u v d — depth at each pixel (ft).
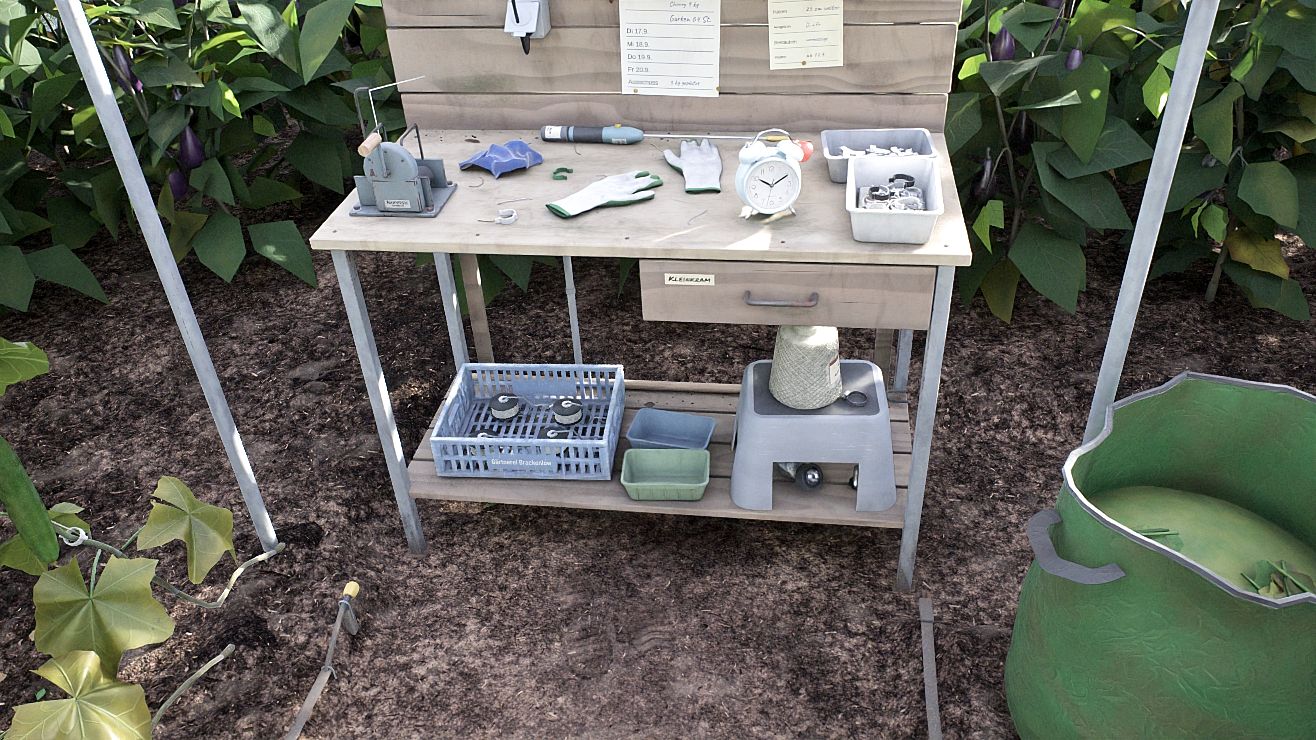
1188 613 4.416
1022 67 7.924
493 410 7.968
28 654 6.835
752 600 7.289
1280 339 9.124
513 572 7.636
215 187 10.020
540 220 6.210
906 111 6.976
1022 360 9.018
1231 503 5.593
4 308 9.962
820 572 7.478
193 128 10.031
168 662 6.731
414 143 7.342
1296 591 4.848
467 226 6.192
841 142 6.659
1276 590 4.893
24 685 6.613
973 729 5.964
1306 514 5.255
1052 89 8.295
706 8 6.765
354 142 14.224
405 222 6.281
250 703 6.407
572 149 7.103
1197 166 8.587
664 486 7.106
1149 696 4.691
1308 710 4.527
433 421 8.160
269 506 8.005
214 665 6.616
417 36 7.168
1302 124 8.067
